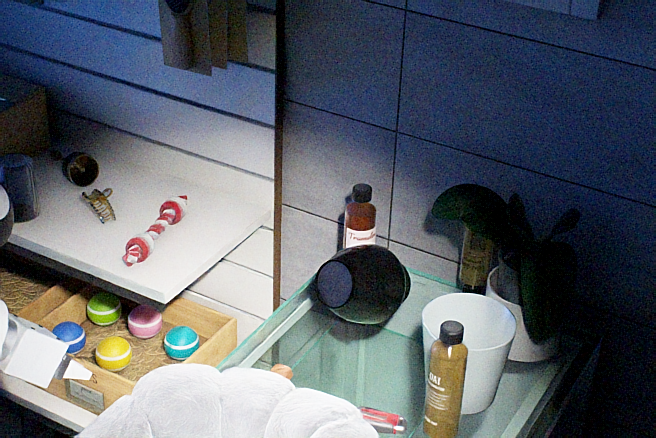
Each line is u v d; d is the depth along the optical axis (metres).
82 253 1.772
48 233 1.817
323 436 1.175
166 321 2.132
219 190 1.955
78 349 2.002
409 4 1.625
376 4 1.653
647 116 1.517
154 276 1.725
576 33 1.515
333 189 1.853
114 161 2.029
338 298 1.603
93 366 1.908
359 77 1.726
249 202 1.925
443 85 1.657
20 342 1.319
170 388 1.243
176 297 2.089
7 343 1.318
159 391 1.240
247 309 2.055
